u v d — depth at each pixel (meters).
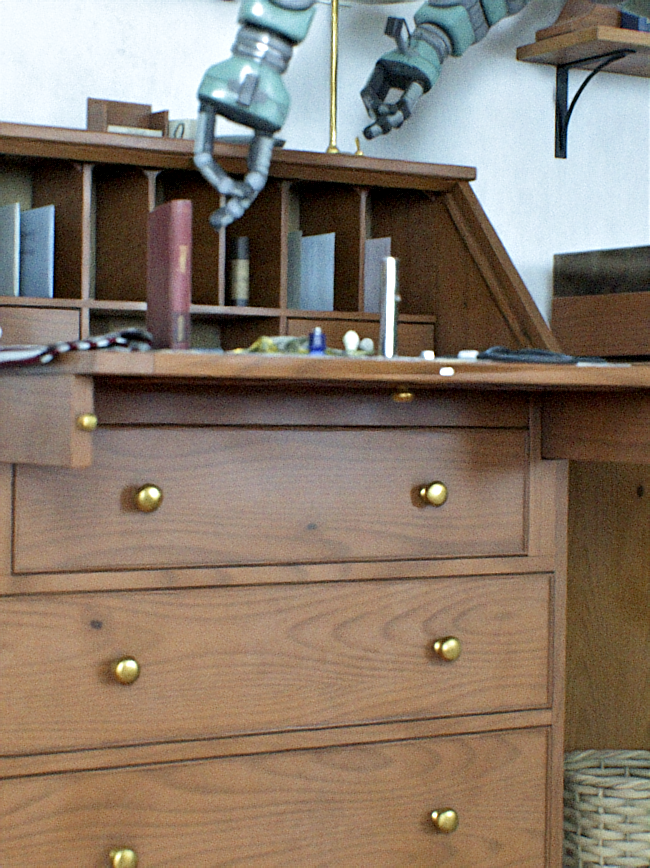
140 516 2.011
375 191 2.639
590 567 2.693
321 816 2.137
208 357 1.702
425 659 2.207
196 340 2.533
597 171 2.931
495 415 2.250
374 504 2.165
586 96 2.916
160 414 2.018
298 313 2.417
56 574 1.959
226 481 2.064
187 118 2.360
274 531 2.097
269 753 2.097
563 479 2.306
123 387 1.995
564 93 2.887
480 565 2.243
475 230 2.451
